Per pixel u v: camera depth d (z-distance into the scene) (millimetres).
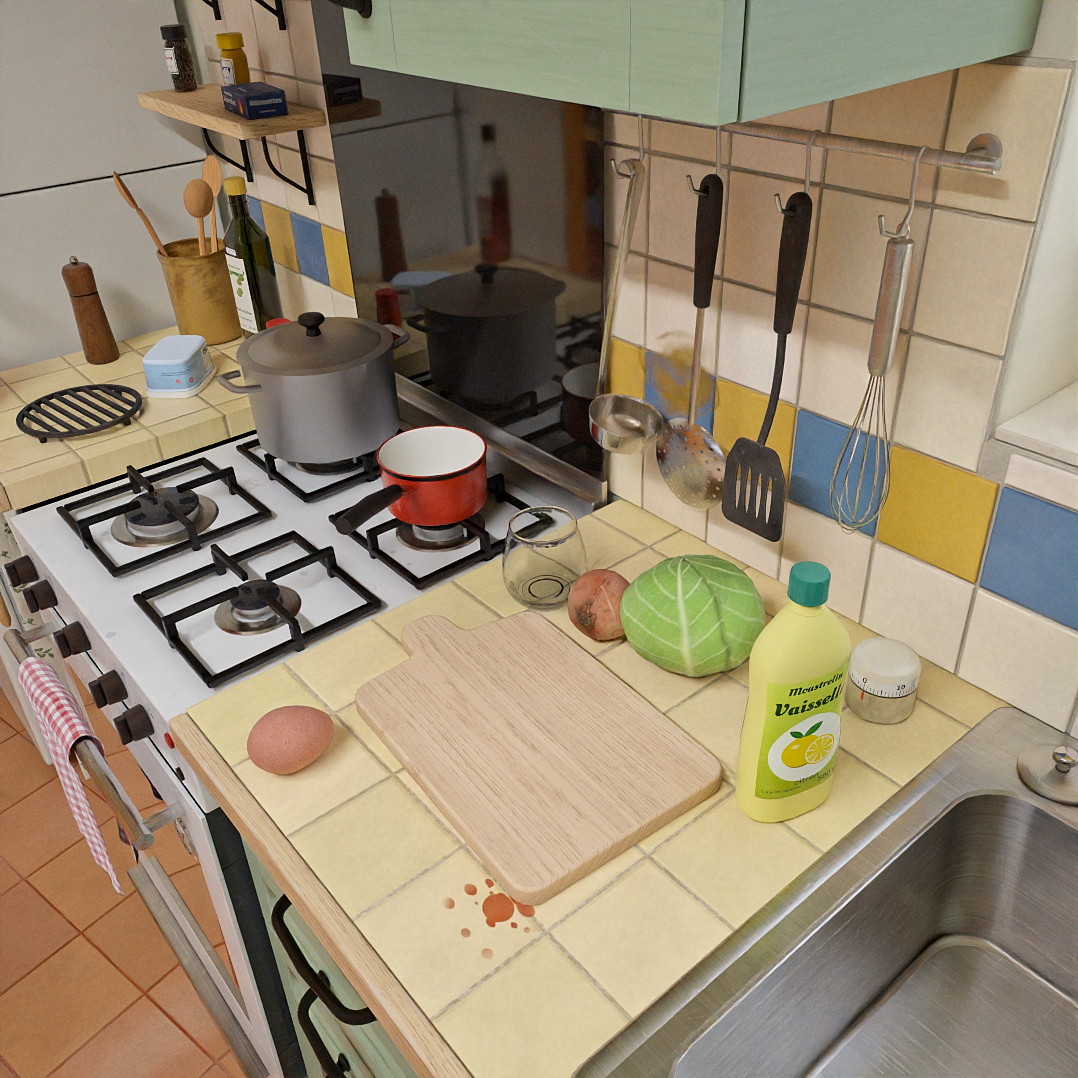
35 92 1645
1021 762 884
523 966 745
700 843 832
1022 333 833
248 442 1541
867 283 899
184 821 1167
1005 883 902
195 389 1630
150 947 1816
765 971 732
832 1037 854
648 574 974
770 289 985
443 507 1249
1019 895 897
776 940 752
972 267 820
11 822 2079
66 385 1688
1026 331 835
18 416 1547
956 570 940
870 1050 858
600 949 754
